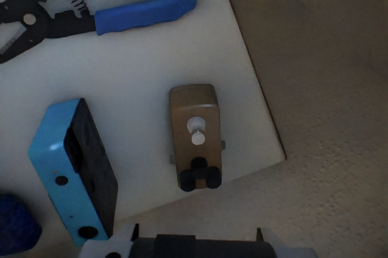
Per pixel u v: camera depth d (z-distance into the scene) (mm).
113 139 336
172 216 403
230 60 314
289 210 359
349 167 376
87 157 291
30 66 295
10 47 280
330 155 397
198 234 372
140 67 307
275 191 383
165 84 317
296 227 341
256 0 827
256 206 376
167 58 306
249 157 364
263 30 694
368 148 387
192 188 307
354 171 370
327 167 385
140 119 329
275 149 363
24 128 320
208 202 401
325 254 312
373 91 455
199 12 291
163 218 405
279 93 517
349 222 328
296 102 488
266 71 575
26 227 338
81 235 298
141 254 115
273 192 383
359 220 326
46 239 381
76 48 293
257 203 378
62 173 267
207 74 317
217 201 398
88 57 297
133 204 374
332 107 457
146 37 296
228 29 301
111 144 338
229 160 363
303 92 501
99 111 321
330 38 589
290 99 498
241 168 369
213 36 302
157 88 317
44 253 423
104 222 296
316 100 478
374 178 355
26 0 264
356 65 509
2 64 292
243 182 407
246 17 770
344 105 452
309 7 696
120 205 372
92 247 145
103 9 278
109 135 333
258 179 404
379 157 373
